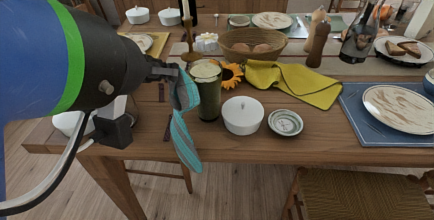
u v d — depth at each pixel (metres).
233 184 1.332
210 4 2.326
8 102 0.150
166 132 0.622
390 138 0.584
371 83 0.749
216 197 1.278
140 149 0.598
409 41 0.854
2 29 0.136
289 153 0.579
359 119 0.635
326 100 0.699
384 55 0.879
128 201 0.955
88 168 0.761
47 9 0.168
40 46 0.155
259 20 1.117
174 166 1.430
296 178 0.890
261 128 0.627
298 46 0.946
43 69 0.159
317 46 0.776
